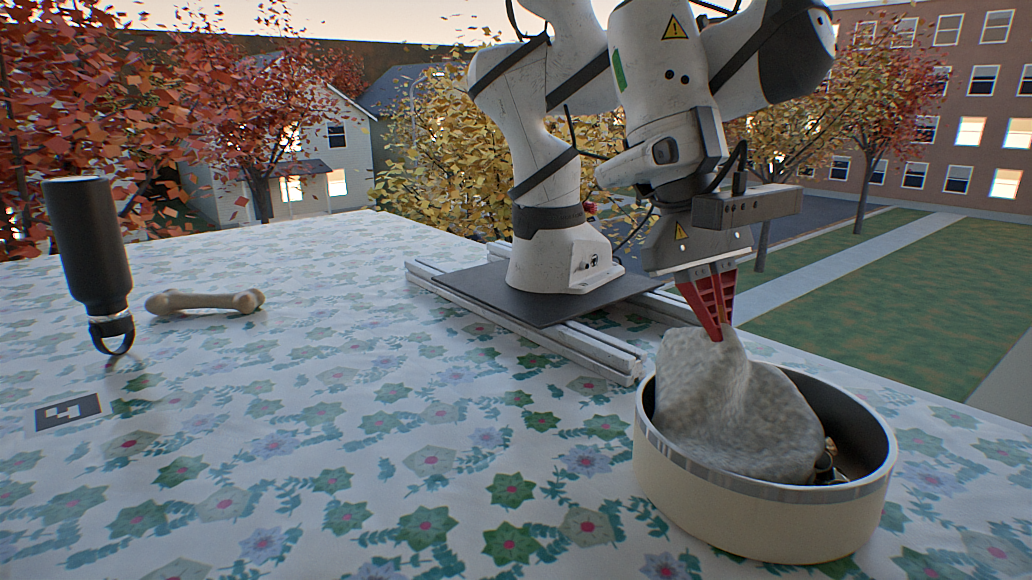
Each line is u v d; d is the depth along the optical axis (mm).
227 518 504
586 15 804
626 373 721
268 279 1139
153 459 585
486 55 844
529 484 545
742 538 445
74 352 825
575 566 451
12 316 959
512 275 951
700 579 438
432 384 730
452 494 532
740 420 549
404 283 1111
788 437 520
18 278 1154
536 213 890
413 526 493
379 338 866
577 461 578
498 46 850
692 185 512
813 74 515
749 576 441
